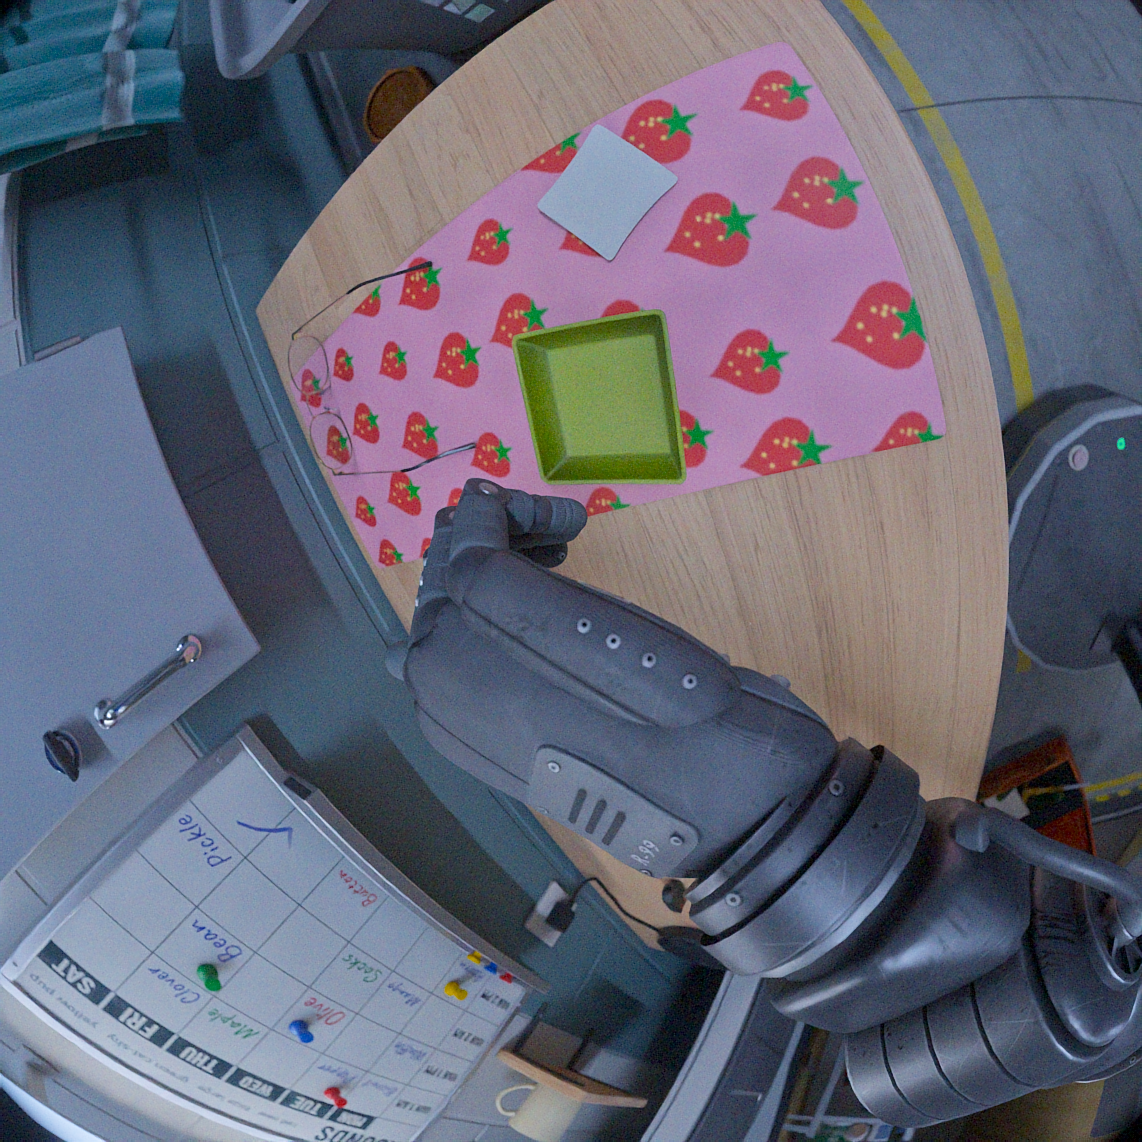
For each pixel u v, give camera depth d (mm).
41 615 151
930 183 122
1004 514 173
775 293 183
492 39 270
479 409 291
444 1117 290
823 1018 59
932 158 544
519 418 280
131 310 250
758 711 89
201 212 295
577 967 575
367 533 419
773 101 132
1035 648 687
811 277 171
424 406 311
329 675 399
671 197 179
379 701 438
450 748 120
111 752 175
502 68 167
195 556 254
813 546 235
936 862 61
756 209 166
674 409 214
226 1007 188
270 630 358
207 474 325
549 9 136
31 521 149
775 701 91
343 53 315
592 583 320
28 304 154
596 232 199
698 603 287
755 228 171
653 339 215
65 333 195
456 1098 319
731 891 73
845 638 249
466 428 303
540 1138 269
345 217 261
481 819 509
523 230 218
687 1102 415
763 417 215
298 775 324
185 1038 135
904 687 243
